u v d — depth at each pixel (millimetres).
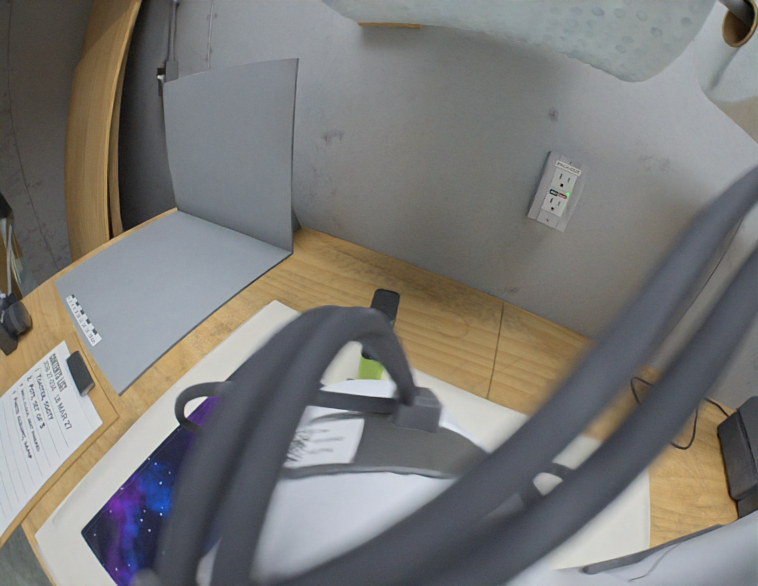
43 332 260
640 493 194
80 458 166
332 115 457
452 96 360
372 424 59
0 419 123
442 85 355
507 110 337
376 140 455
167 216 599
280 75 329
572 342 448
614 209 335
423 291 501
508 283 499
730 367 295
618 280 387
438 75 347
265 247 532
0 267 627
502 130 359
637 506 181
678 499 190
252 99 369
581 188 312
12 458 105
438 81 353
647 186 285
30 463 119
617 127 267
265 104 367
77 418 194
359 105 427
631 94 226
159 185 841
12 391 162
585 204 357
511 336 440
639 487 201
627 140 268
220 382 60
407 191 488
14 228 575
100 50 370
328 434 56
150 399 256
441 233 506
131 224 1185
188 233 542
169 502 160
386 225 547
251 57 432
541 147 345
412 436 55
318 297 448
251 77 344
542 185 339
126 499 144
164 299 378
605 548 152
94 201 555
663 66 84
